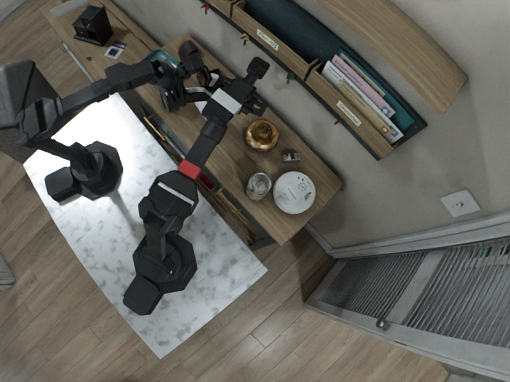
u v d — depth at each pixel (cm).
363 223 122.7
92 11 131.1
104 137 109.8
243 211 111.6
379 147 74.2
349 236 143.5
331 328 173.1
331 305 137.1
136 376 155.2
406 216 94.0
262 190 93.4
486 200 59.8
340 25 61.9
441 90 43.0
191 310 99.2
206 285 101.7
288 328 171.2
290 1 66.3
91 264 99.0
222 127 69.6
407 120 64.6
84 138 108.9
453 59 45.4
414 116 62.6
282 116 114.4
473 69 43.1
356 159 96.1
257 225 109.9
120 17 155.5
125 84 69.0
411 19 46.4
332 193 107.8
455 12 38.1
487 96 44.0
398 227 102.5
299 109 101.9
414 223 92.6
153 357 159.5
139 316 96.8
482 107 46.6
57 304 159.7
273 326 170.7
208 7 89.3
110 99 113.5
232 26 94.4
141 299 93.4
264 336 168.9
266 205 104.7
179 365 160.0
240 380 161.1
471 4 34.4
